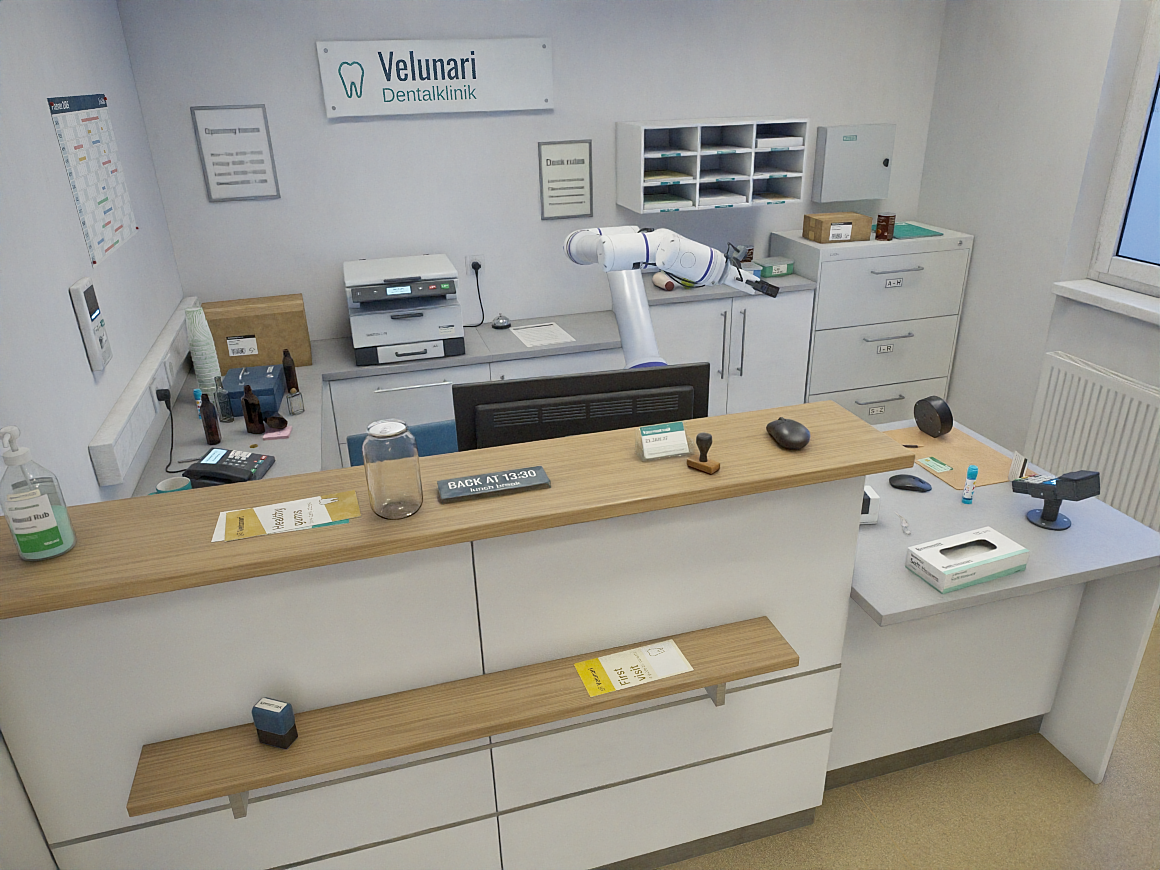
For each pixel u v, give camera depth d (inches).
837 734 81.36
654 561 61.98
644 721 68.29
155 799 51.53
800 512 64.11
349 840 64.41
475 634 60.01
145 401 90.07
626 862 76.00
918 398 155.45
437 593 57.71
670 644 64.17
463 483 55.69
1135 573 77.20
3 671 51.07
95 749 55.01
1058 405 128.58
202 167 122.02
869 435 62.42
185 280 127.88
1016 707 87.92
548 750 66.55
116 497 82.71
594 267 145.75
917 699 82.71
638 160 128.62
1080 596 83.54
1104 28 116.12
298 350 123.25
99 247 88.50
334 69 121.17
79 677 52.65
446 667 60.45
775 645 63.80
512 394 65.73
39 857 55.85
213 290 129.59
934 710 84.18
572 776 68.47
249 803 60.23
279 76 120.58
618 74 133.91
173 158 120.91
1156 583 75.20
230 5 115.48
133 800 51.48
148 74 115.97
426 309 122.58
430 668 60.08
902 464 59.38
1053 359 128.00
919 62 147.68
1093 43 118.10
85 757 55.04
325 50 119.76
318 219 129.81
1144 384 115.84
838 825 81.43
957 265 146.02
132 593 46.91
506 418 65.48
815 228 142.09
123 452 79.72
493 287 142.05
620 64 133.38
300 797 61.40
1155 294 119.66
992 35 135.67
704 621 65.78
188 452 96.64
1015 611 81.59
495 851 69.41
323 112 124.06
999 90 135.85
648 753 69.92
